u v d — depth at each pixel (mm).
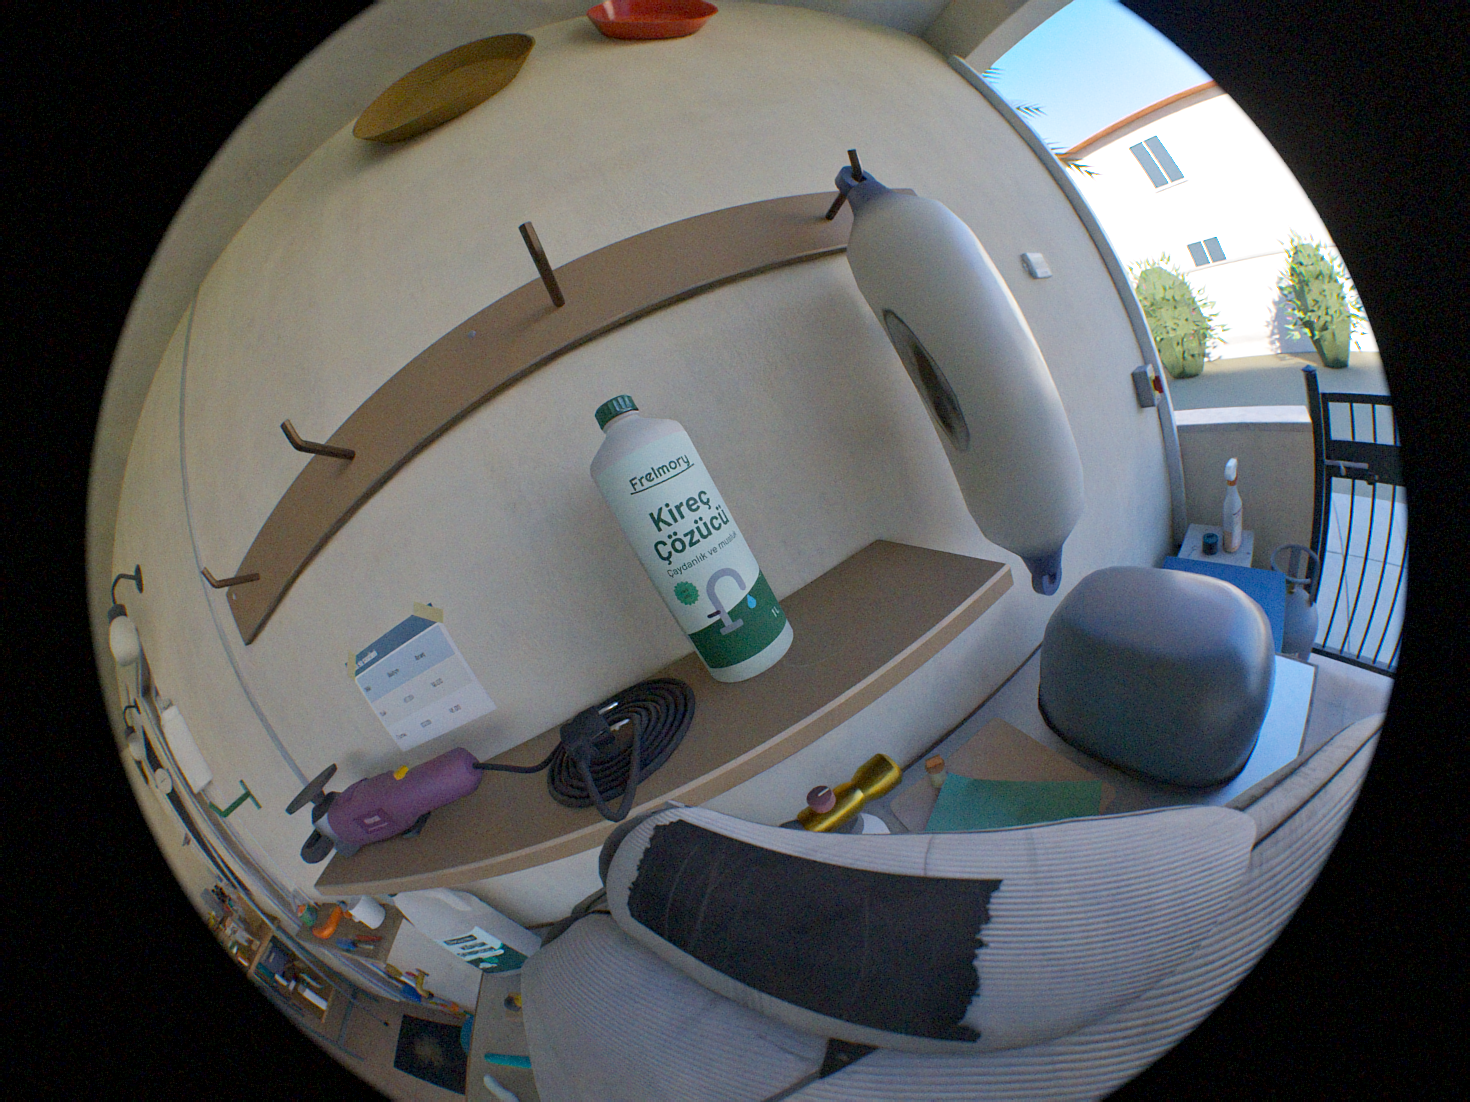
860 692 223
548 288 269
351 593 298
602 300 317
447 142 219
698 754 232
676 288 332
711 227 329
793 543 419
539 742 348
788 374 396
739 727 241
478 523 337
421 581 325
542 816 219
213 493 175
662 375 365
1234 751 111
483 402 323
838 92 346
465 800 274
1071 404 524
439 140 211
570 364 341
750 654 286
